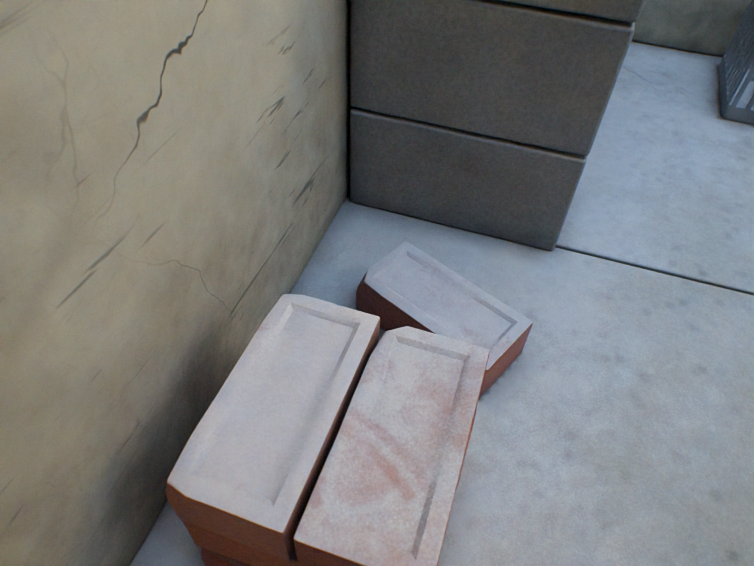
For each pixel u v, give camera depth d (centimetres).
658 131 129.9
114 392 52.3
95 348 48.0
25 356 40.7
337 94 88.8
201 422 51.9
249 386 55.1
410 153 96.3
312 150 84.7
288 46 68.1
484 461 74.4
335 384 55.1
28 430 42.9
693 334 90.2
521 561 66.3
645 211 110.4
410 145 95.2
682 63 153.2
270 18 62.1
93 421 50.3
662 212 110.4
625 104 137.5
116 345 50.7
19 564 45.8
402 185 101.6
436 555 45.0
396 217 106.3
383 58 85.9
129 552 62.8
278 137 72.0
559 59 77.9
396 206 105.4
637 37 159.2
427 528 46.3
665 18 153.8
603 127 130.1
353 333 59.6
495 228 101.7
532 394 81.6
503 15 76.2
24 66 34.5
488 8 76.2
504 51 79.5
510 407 80.0
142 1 42.7
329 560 46.0
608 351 87.3
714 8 148.7
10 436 41.3
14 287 38.1
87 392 48.5
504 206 97.8
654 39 158.2
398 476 49.6
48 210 39.2
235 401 53.7
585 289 95.8
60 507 49.0
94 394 49.5
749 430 79.0
